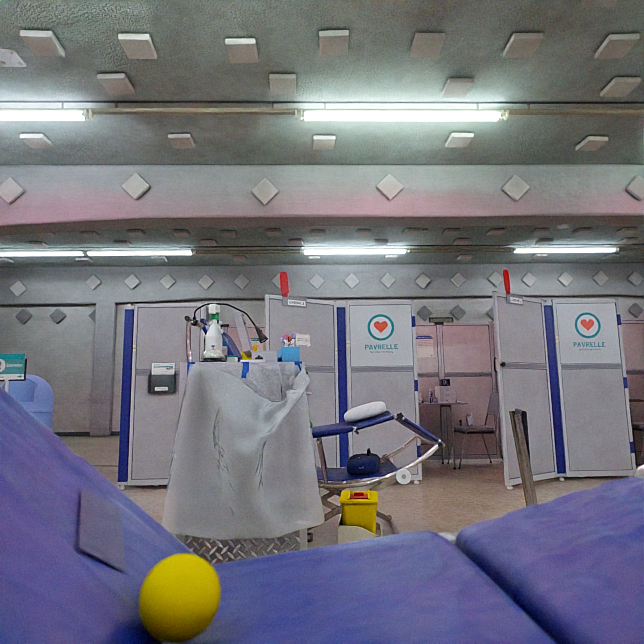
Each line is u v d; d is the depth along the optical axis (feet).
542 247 37.164
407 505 12.513
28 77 17.256
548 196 24.113
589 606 1.153
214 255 38.826
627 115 20.162
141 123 20.218
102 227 24.379
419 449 15.726
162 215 23.478
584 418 16.106
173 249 36.390
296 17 14.721
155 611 1.222
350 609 1.336
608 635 1.034
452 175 24.139
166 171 23.782
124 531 1.665
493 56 16.539
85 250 36.205
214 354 5.451
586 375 16.310
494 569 1.528
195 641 1.299
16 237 33.915
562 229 33.937
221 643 1.263
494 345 21.208
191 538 5.054
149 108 18.638
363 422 9.634
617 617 1.083
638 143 22.430
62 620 1.105
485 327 21.421
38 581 1.159
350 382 16.049
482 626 1.146
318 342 15.860
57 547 1.324
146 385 15.886
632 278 42.193
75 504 1.591
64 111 18.576
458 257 39.982
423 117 19.089
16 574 1.129
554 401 16.133
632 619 1.062
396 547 1.802
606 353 16.433
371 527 7.076
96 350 40.368
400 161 23.806
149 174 23.736
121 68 16.861
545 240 35.743
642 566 1.263
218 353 5.482
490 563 1.565
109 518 1.644
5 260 38.490
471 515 11.364
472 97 18.792
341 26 15.104
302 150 22.612
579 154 23.376
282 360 5.533
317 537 9.751
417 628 1.173
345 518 7.120
